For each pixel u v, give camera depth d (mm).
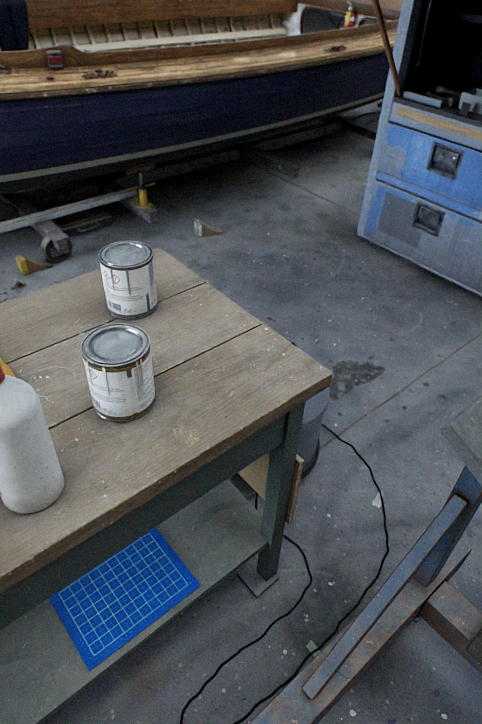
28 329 1049
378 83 3404
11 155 2214
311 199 3539
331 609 1455
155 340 1038
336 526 1653
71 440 838
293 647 1376
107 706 1260
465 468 980
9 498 709
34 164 2321
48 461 703
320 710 1038
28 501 713
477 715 1273
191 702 1273
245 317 1108
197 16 4150
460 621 1189
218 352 1018
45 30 3701
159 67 2343
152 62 2383
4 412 615
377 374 2208
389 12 3924
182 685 1300
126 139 2444
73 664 1129
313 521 1664
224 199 3489
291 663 1347
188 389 937
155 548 1337
